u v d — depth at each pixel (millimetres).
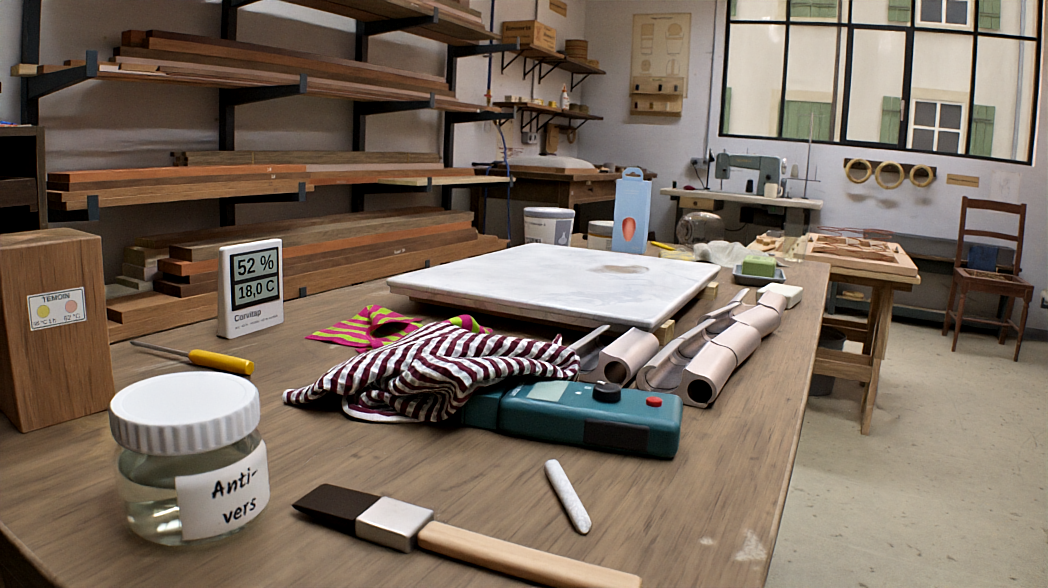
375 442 459
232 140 2199
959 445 2185
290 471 408
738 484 419
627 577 304
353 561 320
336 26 2644
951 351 3441
